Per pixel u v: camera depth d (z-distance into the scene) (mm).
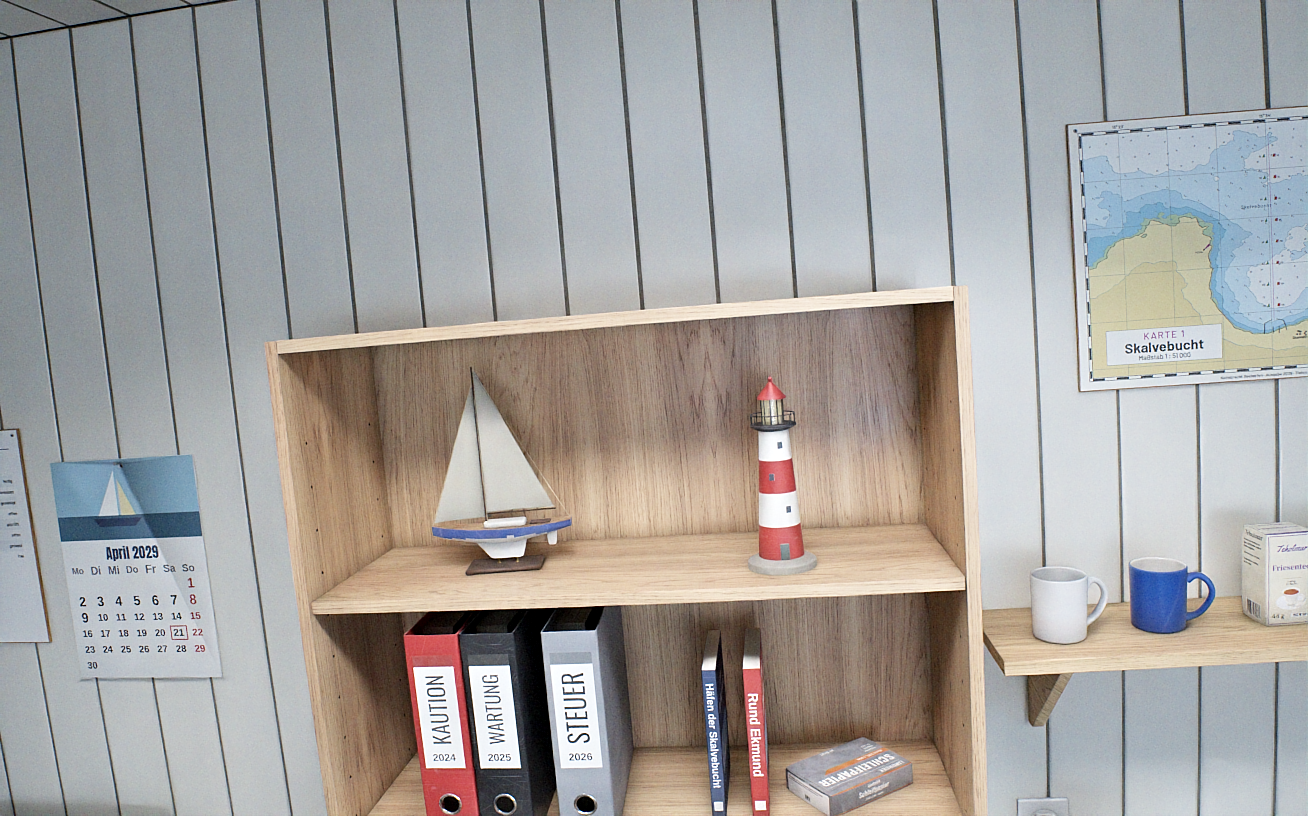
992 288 1401
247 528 1594
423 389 1506
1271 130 1319
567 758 1233
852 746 1394
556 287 1483
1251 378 1359
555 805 1354
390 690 1482
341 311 1532
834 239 1423
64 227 1579
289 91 1504
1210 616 1324
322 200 1516
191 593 1609
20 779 1712
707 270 1452
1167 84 1338
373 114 1491
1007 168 1380
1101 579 1426
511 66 1455
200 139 1531
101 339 1592
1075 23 1345
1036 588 1291
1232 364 1360
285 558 1591
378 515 1492
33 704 1690
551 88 1452
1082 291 1377
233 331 1559
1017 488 1428
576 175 1461
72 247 1581
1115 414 1398
